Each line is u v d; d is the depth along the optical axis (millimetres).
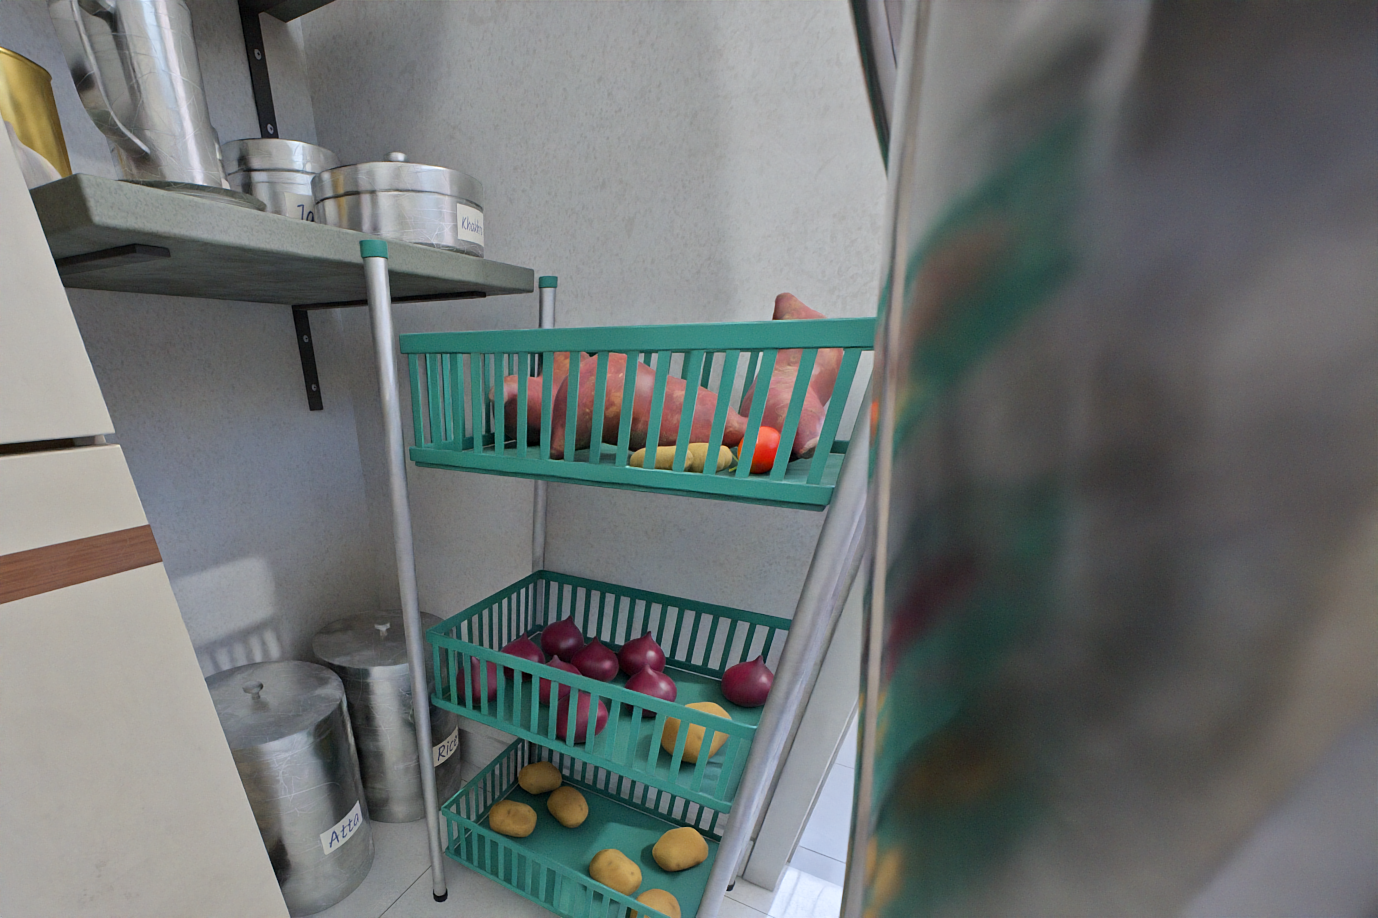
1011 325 64
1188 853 52
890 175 110
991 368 69
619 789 900
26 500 304
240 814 497
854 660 646
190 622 784
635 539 738
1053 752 67
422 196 501
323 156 575
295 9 624
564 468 430
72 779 369
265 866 543
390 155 533
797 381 326
